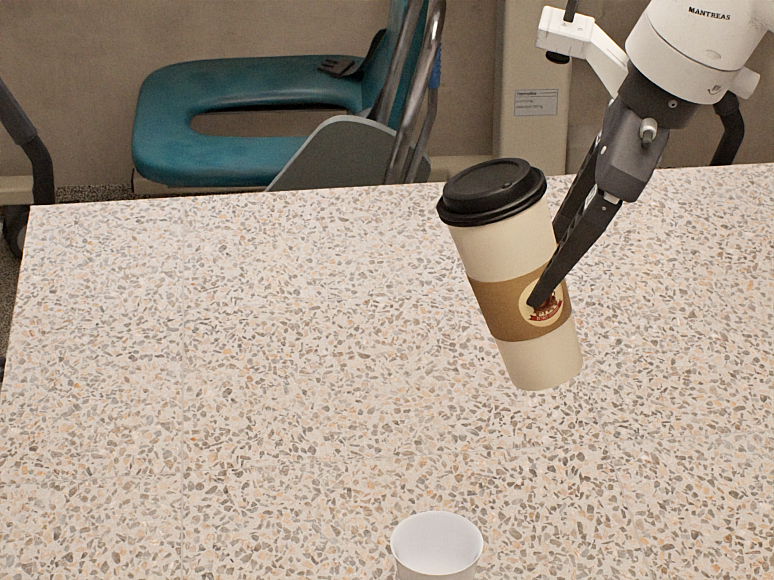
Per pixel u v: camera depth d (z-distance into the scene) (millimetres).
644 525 1451
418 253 1828
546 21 1085
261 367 1653
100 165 3423
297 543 1436
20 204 3290
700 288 1764
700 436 1554
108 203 1925
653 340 1685
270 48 3289
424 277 1787
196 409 1596
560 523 1454
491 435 1558
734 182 1953
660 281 1776
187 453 1540
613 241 1845
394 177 2096
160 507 1477
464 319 1720
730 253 1822
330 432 1564
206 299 1756
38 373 1648
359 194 1937
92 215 1903
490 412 1588
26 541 1441
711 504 1473
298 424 1575
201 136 2866
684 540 1434
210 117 3371
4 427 1576
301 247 1841
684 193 1932
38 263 1818
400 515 1465
